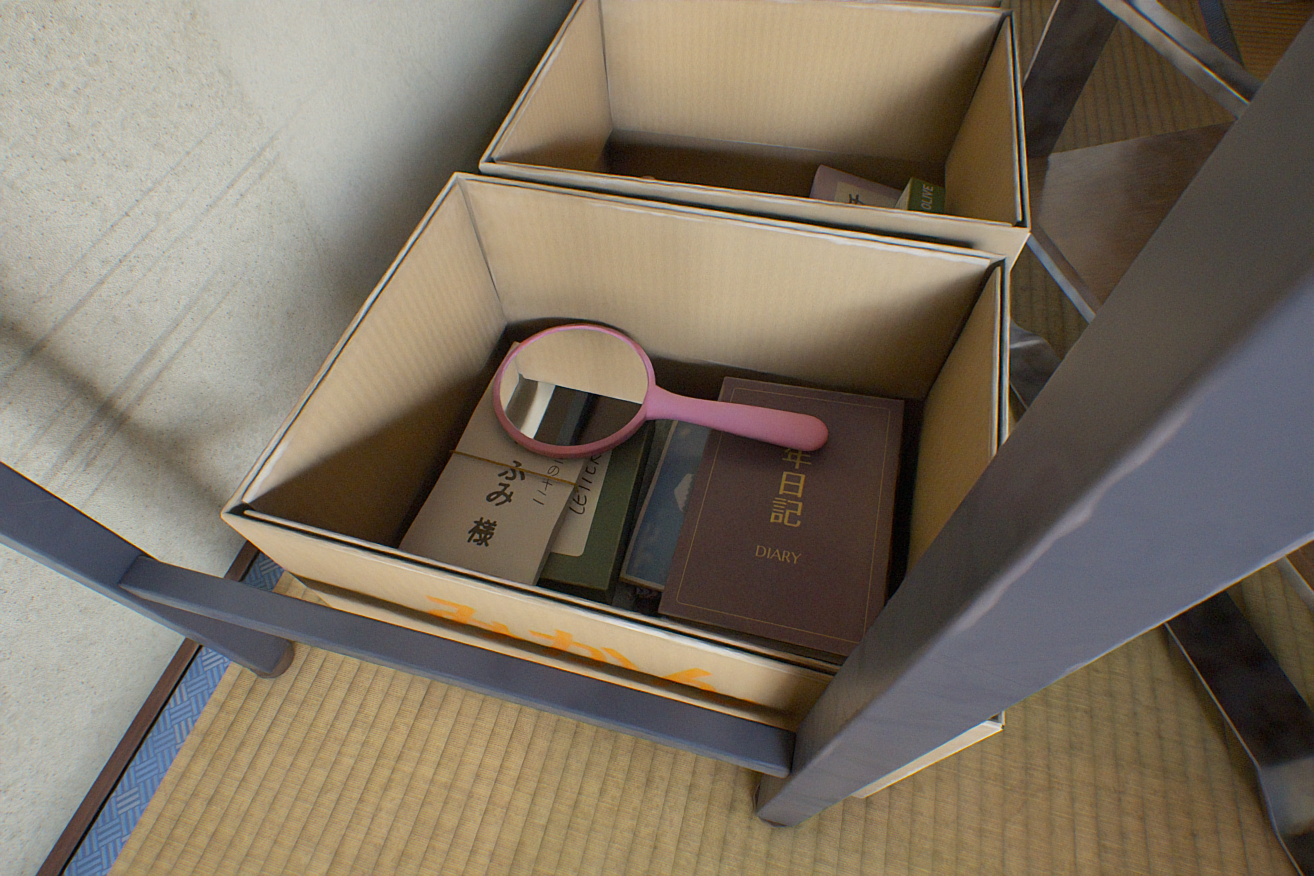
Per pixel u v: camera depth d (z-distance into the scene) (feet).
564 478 1.614
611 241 1.601
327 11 1.936
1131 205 1.891
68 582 1.528
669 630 1.002
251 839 1.617
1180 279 0.245
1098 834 1.551
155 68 1.489
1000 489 0.387
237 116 1.716
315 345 2.165
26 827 1.547
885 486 1.569
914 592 0.532
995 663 0.458
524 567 1.496
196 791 1.679
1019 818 1.574
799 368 1.770
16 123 1.257
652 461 1.827
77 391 1.463
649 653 1.068
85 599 1.576
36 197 1.313
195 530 1.846
